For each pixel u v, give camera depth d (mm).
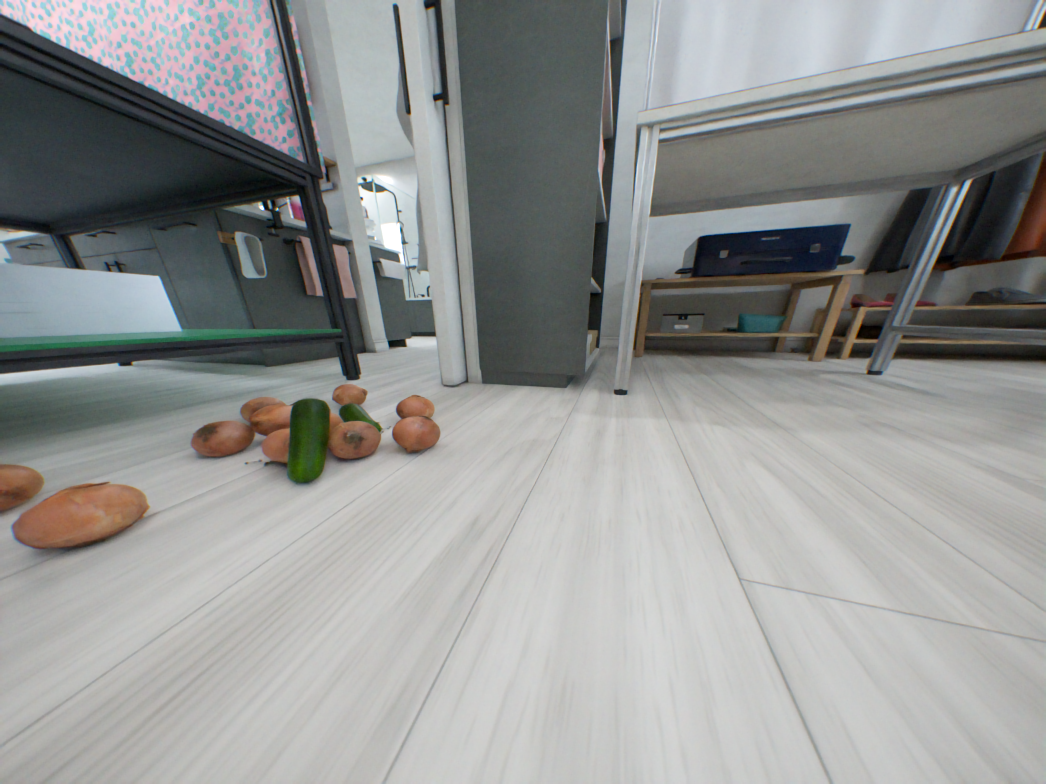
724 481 394
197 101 926
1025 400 726
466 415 674
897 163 784
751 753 150
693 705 169
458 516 332
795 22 854
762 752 150
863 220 1438
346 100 2567
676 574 254
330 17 1859
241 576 258
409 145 3249
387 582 250
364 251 1788
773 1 856
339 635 209
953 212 854
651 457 463
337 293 989
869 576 249
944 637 202
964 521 313
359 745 155
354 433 449
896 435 532
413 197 3633
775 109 553
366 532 309
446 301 846
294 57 783
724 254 1269
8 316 705
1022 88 524
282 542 297
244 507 353
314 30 1400
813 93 529
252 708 170
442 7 677
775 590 238
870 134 654
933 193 1214
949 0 768
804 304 1616
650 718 164
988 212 1032
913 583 243
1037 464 426
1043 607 221
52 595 243
